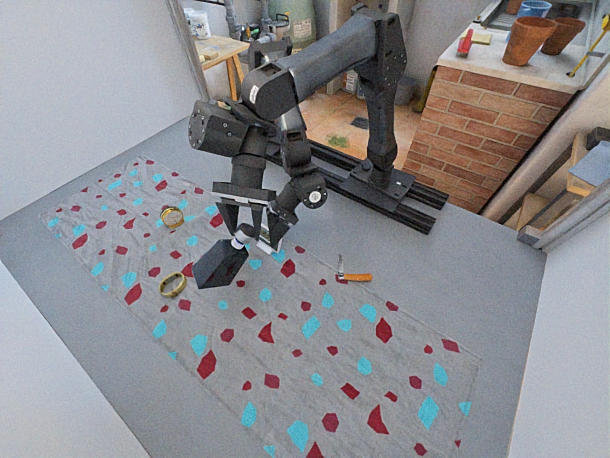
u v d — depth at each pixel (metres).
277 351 0.567
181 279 0.677
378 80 0.476
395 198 0.761
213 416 0.500
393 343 0.571
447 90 1.253
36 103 0.761
